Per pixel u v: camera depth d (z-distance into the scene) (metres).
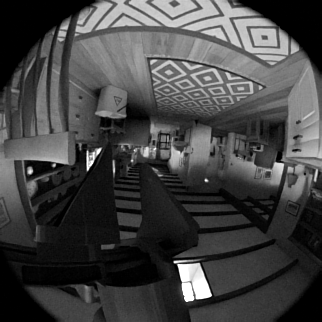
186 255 1.636
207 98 1.651
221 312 0.695
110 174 0.062
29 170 0.786
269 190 4.781
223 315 0.653
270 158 1.986
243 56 0.586
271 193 4.841
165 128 5.560
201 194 4.227
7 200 0.561
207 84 1.220
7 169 0.575
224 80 1.038
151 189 0.114
